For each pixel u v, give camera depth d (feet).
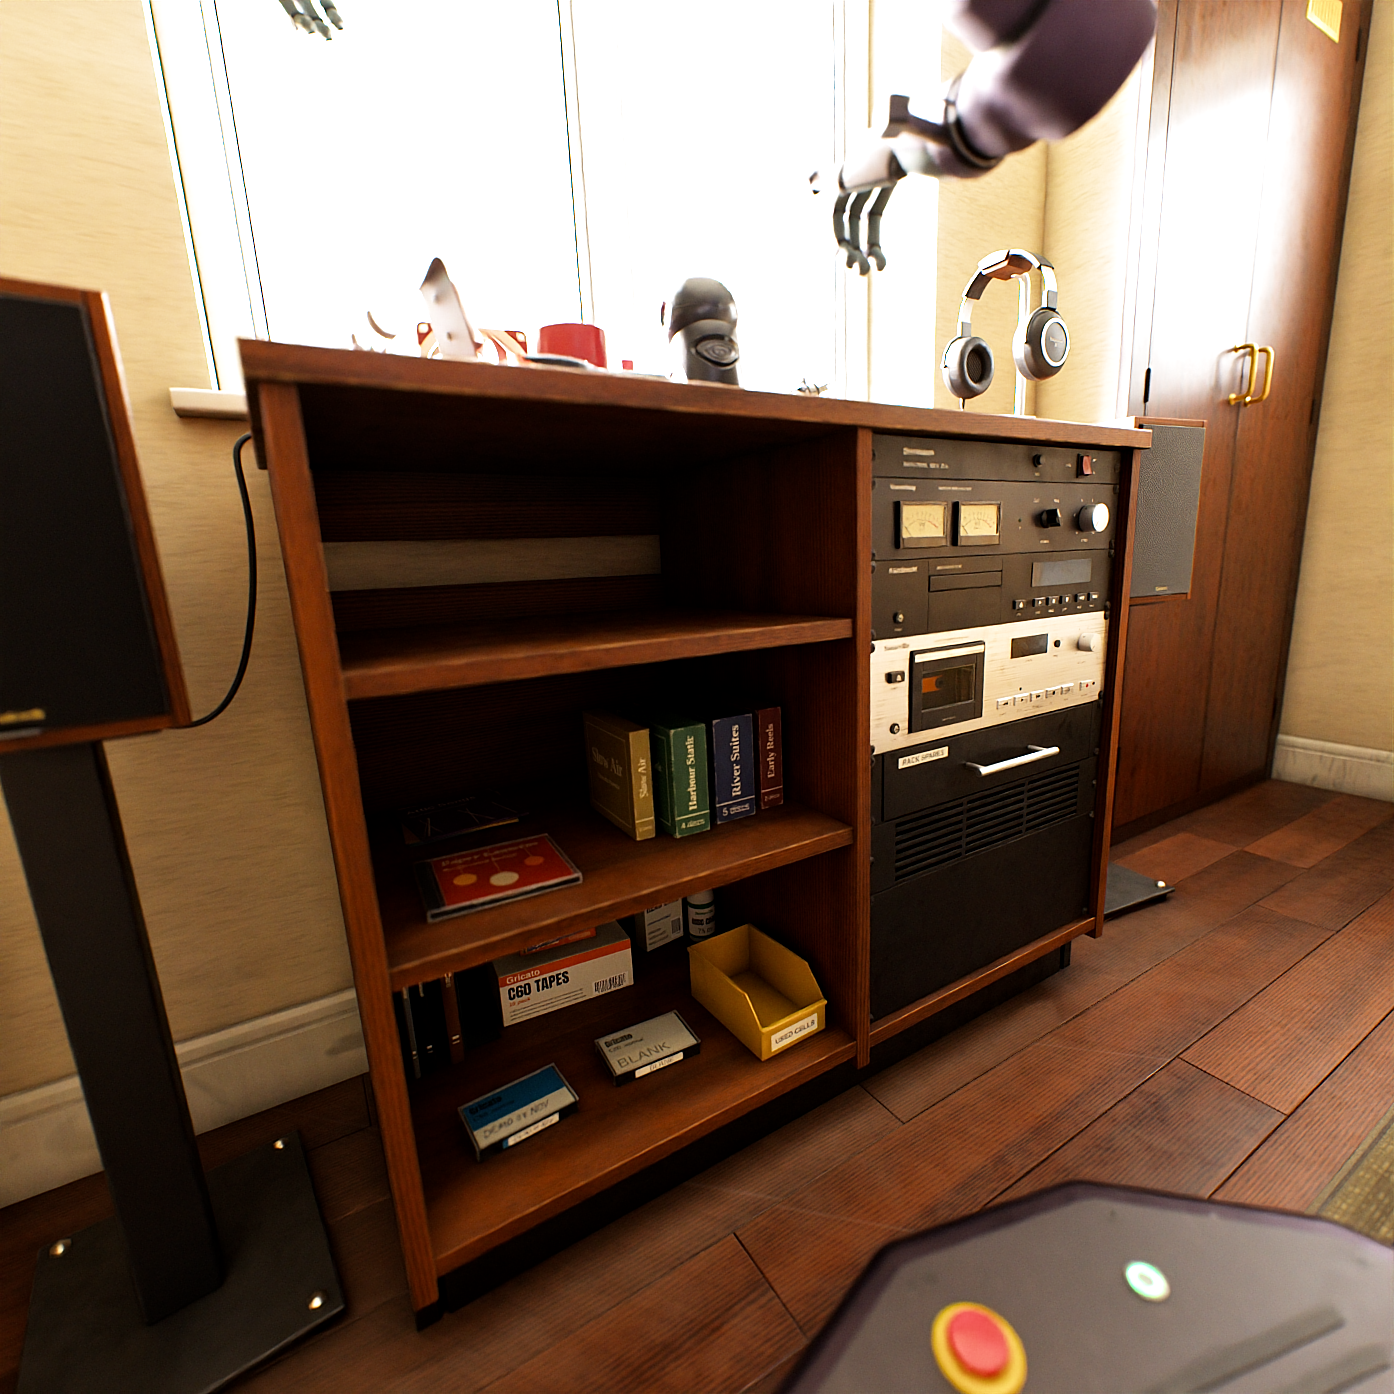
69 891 1.881
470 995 3.198
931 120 1.571
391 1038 1.811
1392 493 5.762
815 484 2.518
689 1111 2.472
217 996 2.963
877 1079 3.108
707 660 3.356
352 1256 2.407
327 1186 2.685
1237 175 4.827
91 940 1.924
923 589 2.648
